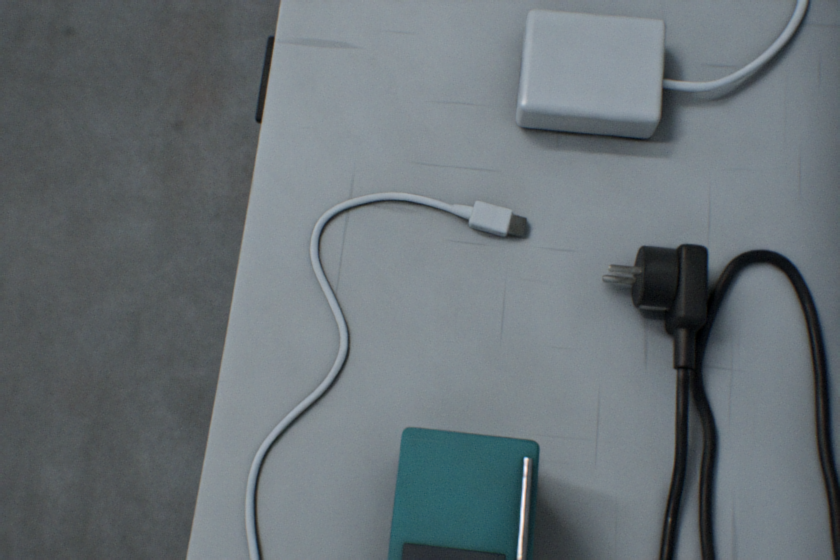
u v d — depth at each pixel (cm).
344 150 65.3
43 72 182.4
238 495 58.9
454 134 65.6
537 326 62.0
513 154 65.3
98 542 159.3
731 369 61.3
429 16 68.1
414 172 64.9
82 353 167.8
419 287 62.6
